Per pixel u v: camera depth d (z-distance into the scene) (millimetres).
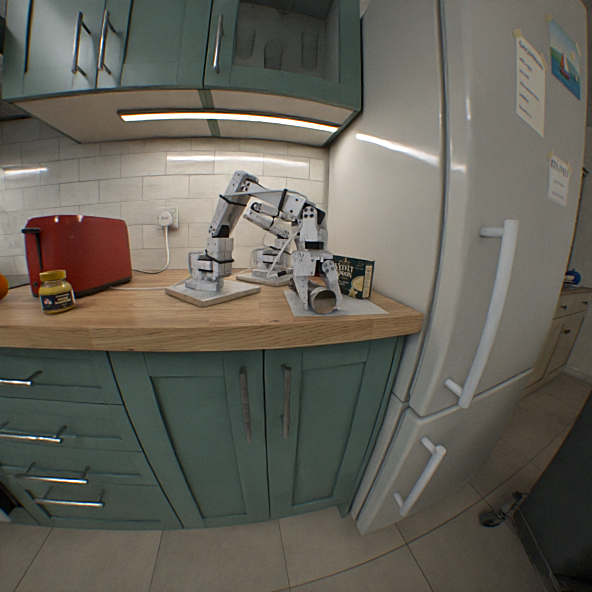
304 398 415
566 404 984
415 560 446
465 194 279
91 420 324
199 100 482
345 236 726
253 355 358
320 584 410
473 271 306
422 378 380
